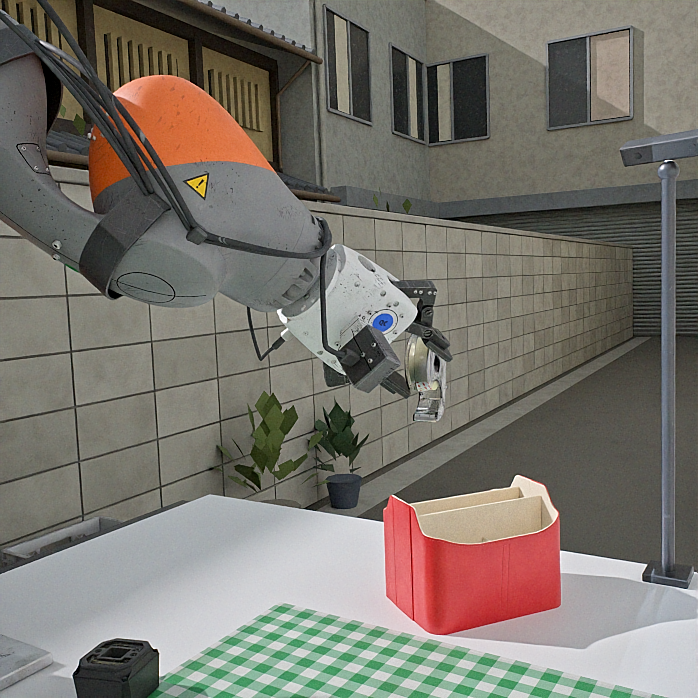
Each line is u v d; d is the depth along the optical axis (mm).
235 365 3483
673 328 1023
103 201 550
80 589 1102
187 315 3192
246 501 1517
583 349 9983
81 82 502
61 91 592
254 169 574
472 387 6267
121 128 483
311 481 4074
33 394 2528
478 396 6398
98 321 2769
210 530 1346
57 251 542
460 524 974
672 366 1027
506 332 7058
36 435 2540
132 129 494
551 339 8515
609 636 899
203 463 3293
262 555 1212
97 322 2765
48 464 2584
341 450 3886
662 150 1002
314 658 872
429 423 5481
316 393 4127
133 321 2922
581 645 880
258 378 3641
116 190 539
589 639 894
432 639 909
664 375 1032
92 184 568
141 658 795
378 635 923
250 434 3589
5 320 2433
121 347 2869
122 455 2880
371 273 670
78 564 1203
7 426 2443
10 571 1184
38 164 525
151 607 1031
